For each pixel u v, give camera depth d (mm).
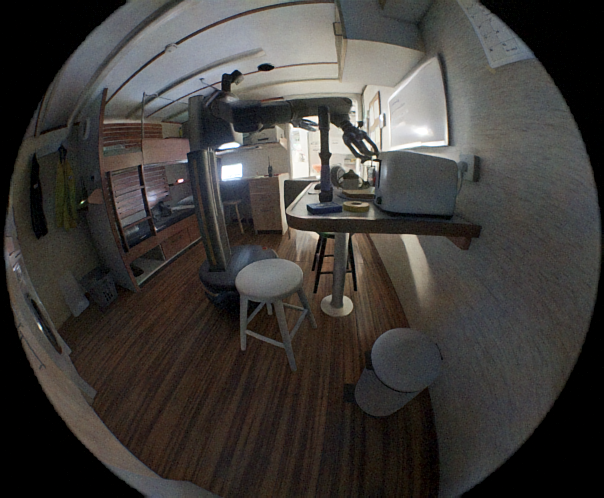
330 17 509
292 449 388
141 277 1334
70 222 746
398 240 1159
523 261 209
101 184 794
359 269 1563
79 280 890
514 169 214
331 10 436
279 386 673
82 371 324
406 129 843
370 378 454
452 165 387
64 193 601
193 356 777
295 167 4343
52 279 496
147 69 605
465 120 359
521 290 204
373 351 482
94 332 670
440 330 557
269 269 802
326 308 1143
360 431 440
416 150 793
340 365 767
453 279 529
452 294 523
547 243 129
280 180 2124
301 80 1542
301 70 1323
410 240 960
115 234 992
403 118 848
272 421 508
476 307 376
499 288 289
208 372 703
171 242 1716
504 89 129
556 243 100
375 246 1806
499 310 272
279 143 2024
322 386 668
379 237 1658
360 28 389
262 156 2486
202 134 808
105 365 492
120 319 891
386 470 236
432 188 420
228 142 842
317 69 1302
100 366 462
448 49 242
